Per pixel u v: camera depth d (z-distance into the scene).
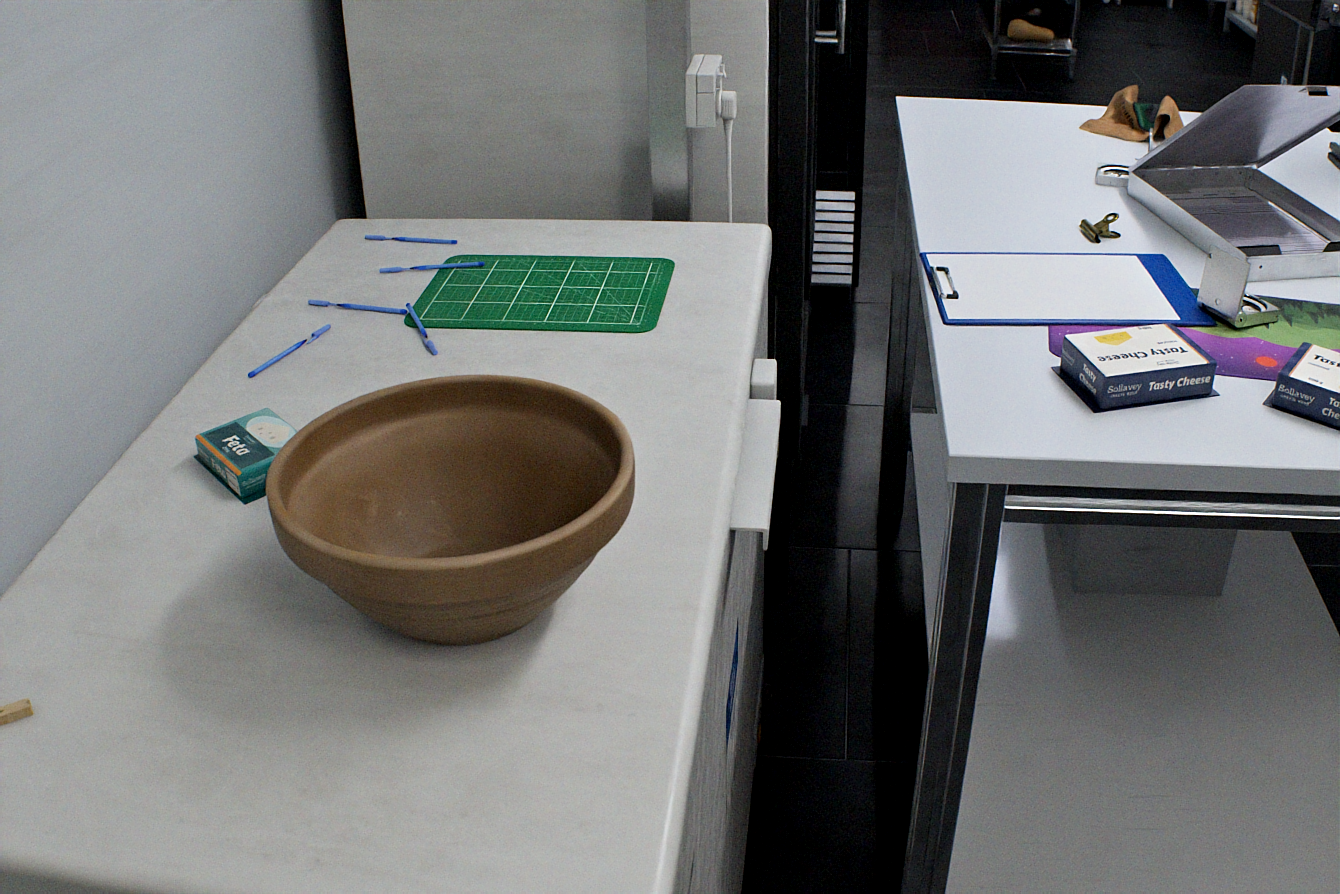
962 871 1.561
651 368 1.387
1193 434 1.218
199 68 1.547
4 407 1.185
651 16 1.701
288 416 1.310
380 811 0.837
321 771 0.869
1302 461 1.171
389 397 1.082
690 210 1.852
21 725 0.900
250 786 0.855
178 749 0.884
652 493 1.174
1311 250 1.633
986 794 1.675
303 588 1.054
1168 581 2.023
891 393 2.502
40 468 1.254
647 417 1.295
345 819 0.830
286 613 1.024
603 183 1.962
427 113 1.930
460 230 1.757
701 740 1.005
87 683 0.945
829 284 3.514
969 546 1.267
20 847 0.795
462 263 1.630
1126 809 1.638
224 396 1.351
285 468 0.985
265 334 1.484
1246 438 1.210
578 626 1.009
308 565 0.899
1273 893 1.495
